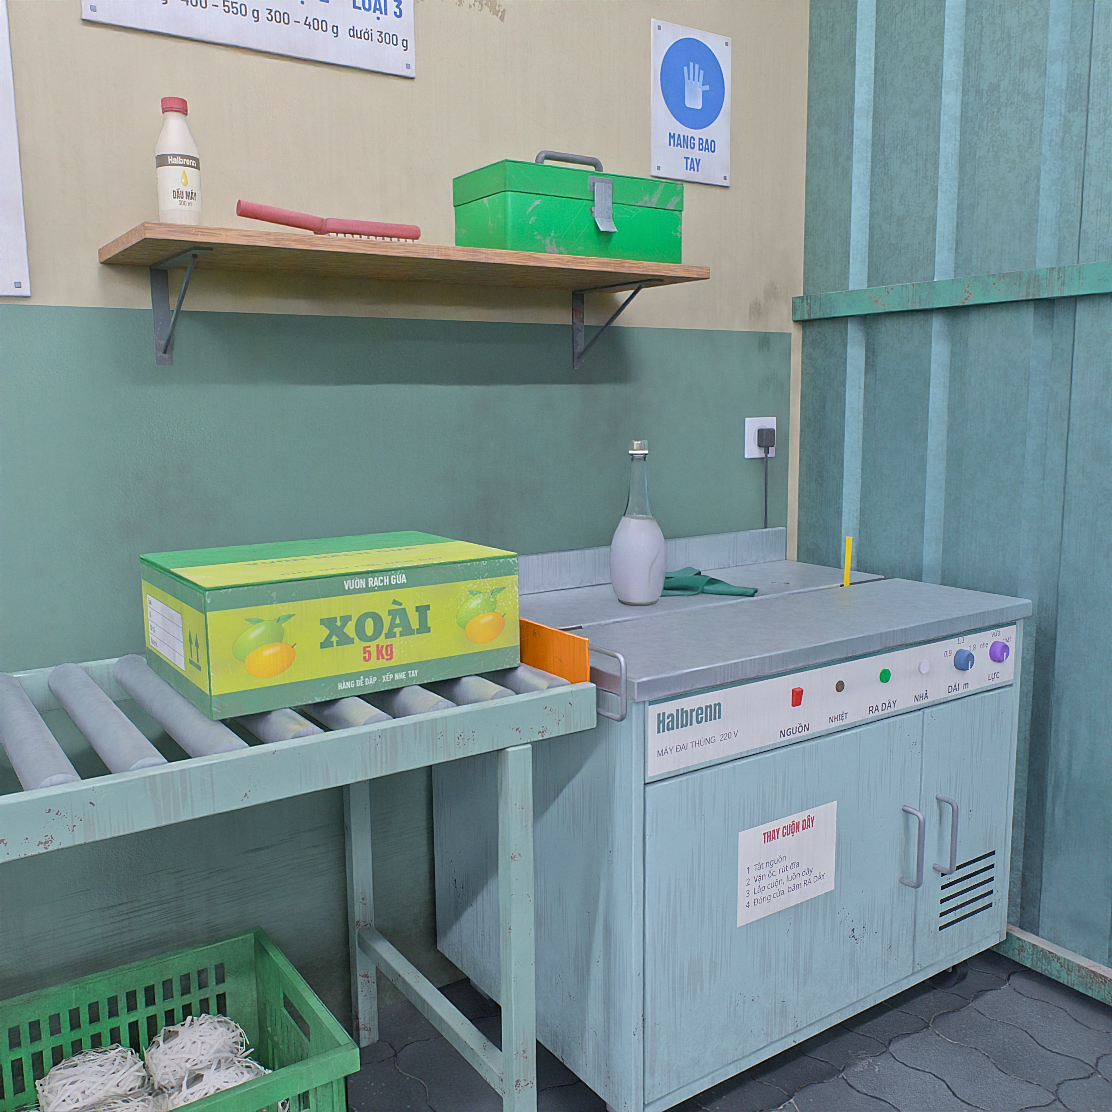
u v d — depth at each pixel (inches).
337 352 65.65
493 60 69.48
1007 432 73.69
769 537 86.24
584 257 62.56
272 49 61.05
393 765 45.60
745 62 81.68
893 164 79.51
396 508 69.16
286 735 44.31
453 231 69.26
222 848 65.13
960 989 74.41
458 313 70.16
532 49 71.03
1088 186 67.46
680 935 55.28
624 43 75.15
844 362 85.05
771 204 84.92
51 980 60.30
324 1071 48.34
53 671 54.95
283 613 46.37
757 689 56.46
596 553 76.39
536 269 62.22
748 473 86.82
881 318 81.67
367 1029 68.42
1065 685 71.80
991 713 69.15
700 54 78.69
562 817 57.94
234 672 45.42
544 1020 61.56
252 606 45.54
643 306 78.80
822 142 84.91
